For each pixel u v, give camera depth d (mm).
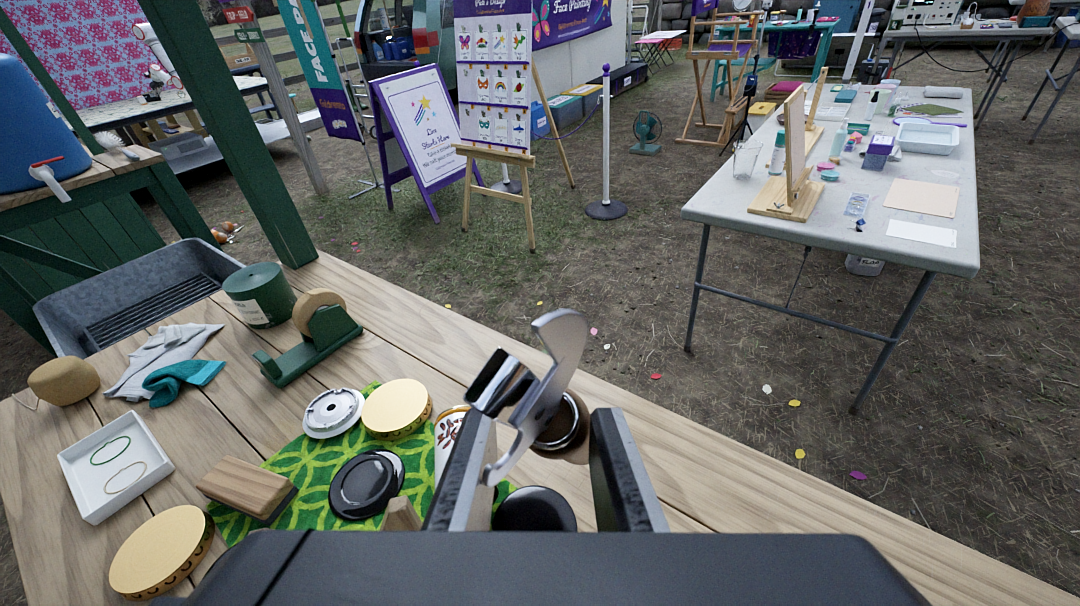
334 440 628
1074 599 401
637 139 4227
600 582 55
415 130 2992
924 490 1347
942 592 416
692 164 3592
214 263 1496
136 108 4014
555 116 4647
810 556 59
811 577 56
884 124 1852
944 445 1455
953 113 1867
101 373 811
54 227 2074
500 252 2774
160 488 599
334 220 3438
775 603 52
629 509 82
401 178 3410
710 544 60
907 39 3461
